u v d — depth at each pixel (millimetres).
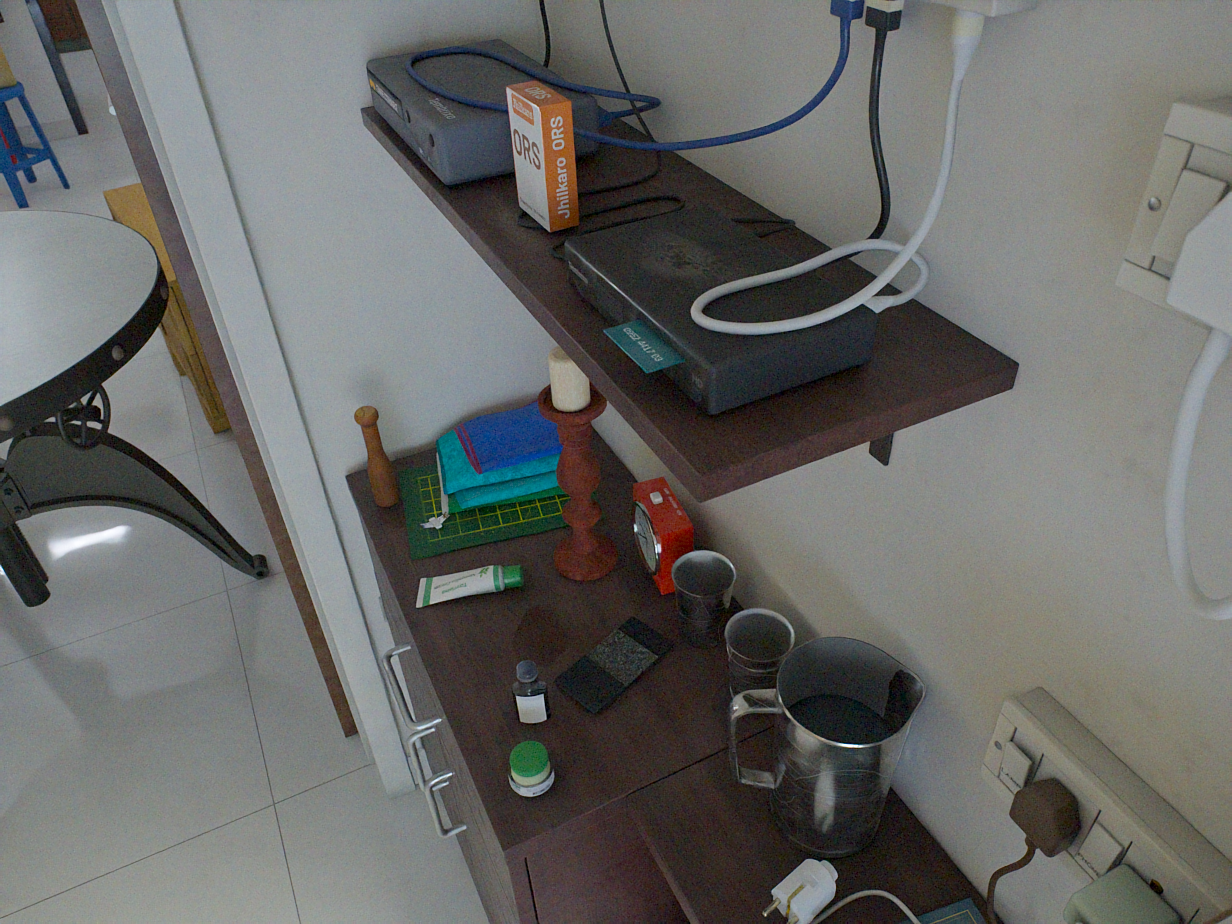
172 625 2013
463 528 1139
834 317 523
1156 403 474
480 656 982
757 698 727
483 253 722
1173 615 504
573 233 719
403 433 1268
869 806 744
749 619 903
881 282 524
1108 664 558
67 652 1964
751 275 573
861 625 807
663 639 984
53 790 1701
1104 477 518
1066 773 576
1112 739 574
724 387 505
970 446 610
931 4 527
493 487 1175
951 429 622
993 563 625
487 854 1012
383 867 1557
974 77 515
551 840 831
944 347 566
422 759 1645
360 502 1191
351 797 1664
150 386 2787
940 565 679
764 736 889
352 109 1010
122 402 2724
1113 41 435
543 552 1103
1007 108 502
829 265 658
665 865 793
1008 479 588
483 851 1054
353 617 1380
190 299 1184
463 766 940
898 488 697
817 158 664
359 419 1099
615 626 1007
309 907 1509
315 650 1601
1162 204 405
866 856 791
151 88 898
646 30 830
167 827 1632
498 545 1116
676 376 534
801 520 847
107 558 2192
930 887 767
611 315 592
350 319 1143
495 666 970
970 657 680
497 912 1160
